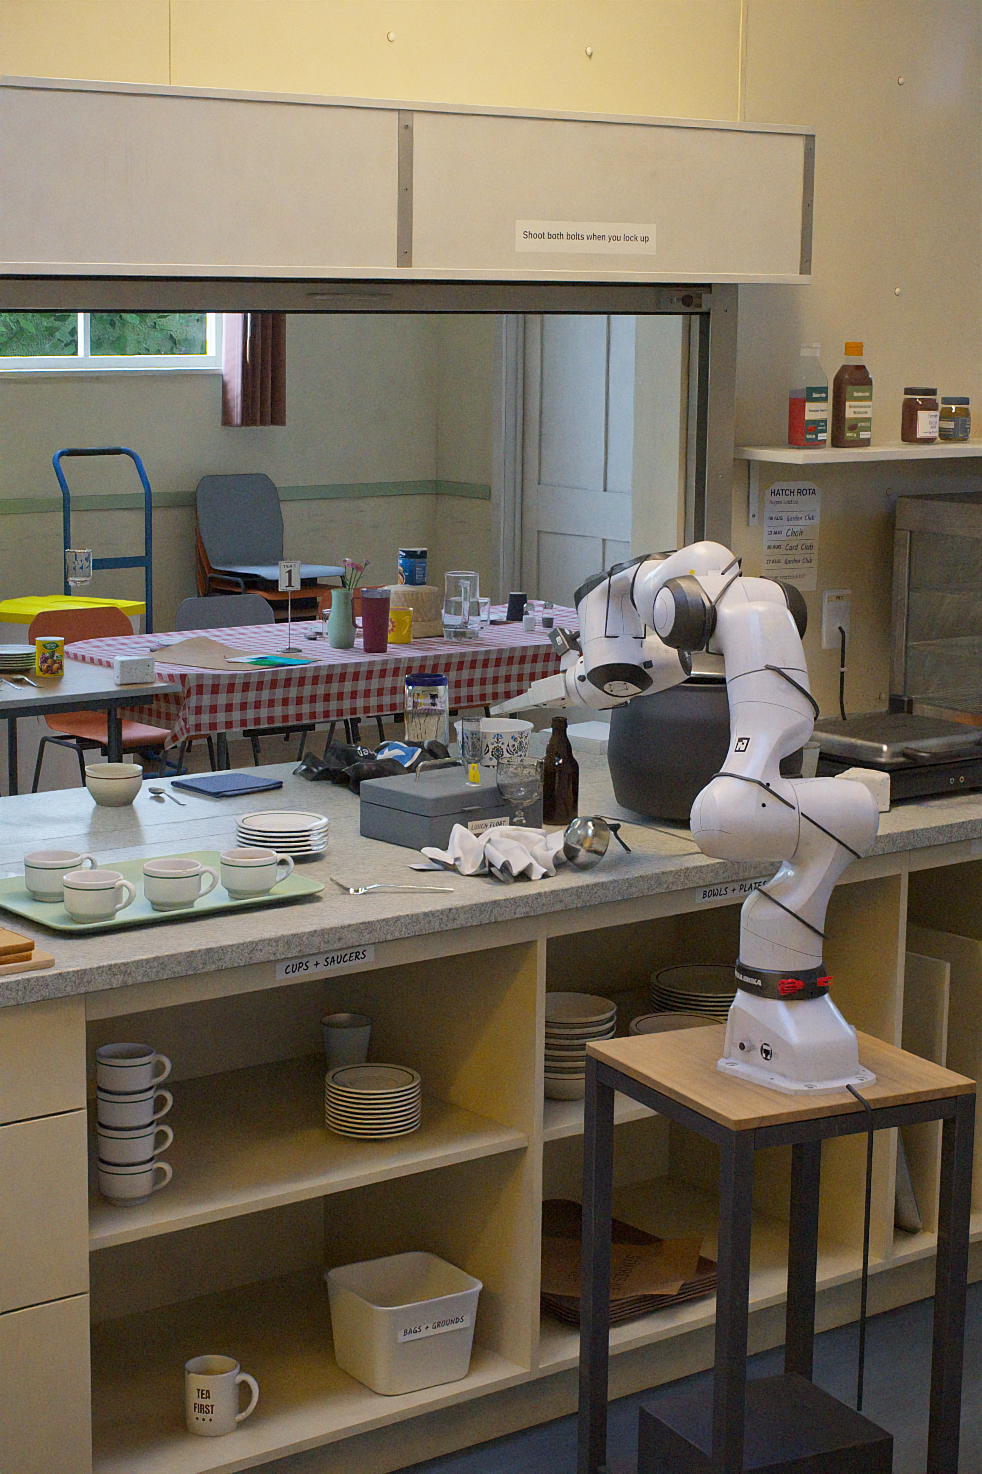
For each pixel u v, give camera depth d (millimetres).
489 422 10640
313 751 10271
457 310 4460
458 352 10754
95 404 9916
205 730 7208
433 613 8152
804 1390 3794
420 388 10832
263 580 9902
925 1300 4805
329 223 4049
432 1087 4315
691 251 4509
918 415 5065
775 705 3538
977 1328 4678
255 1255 4525
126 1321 4352
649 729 4438
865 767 4706
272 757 10131
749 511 5002
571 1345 4281
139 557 9801
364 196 4081
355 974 4457
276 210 3987
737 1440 3438
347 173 4056
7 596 9803
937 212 5211
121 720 7795
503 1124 4175
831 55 4976
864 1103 3426
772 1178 4880
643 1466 3742
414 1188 4382
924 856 4583
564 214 4328
